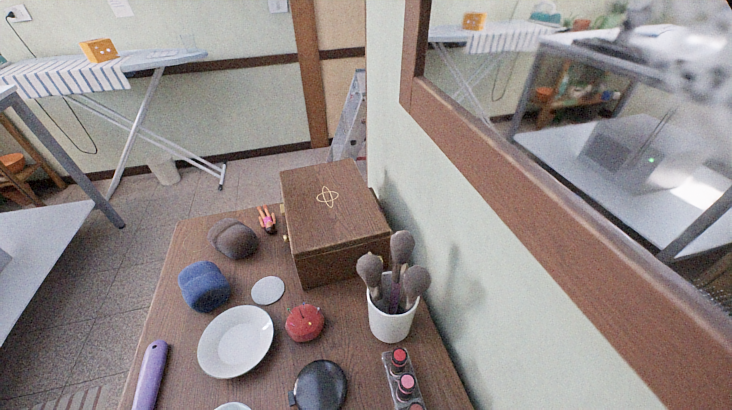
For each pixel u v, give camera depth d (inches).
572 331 8.30
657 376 5.46
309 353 16.66
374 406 14.63
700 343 4.71
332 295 19.45
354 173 22.72
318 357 16.49
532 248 8.10
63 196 83.32
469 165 10.48
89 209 64.70
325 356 16.52
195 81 77.91
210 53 74.52
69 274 62.68
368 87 25.18
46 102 72.98
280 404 14.78
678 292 5.03
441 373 15.70
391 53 18.31
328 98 89.95
